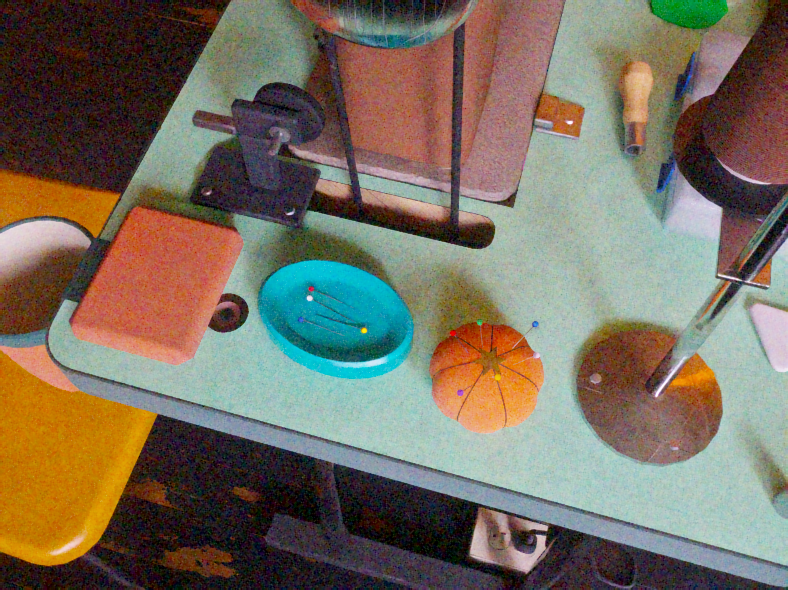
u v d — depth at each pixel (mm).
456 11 364
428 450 474
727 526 452
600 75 624
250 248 544
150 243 520
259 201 557
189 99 612
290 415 485
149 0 1742
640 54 635
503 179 564
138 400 511
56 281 662
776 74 322
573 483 464
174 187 570
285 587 1138
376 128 550
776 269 536
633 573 1137
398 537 1173
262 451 1238
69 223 594
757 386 494
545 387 494
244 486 1211
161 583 1141
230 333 512
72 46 1672
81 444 766
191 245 519
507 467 469
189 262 513
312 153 576
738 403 489
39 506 737
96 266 535
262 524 1182
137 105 1591
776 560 443
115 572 851
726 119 354
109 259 514
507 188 560
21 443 767
